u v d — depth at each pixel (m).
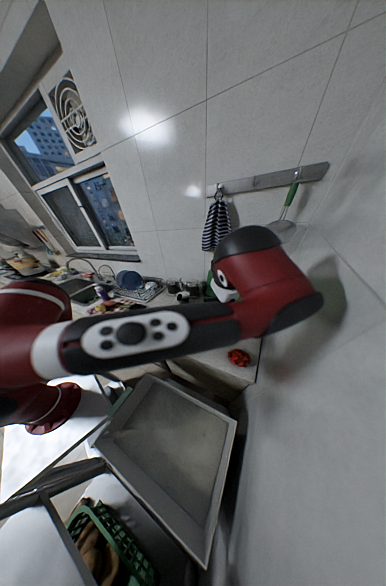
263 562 0.168
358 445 0.112
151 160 0.614
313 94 0.358
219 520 0.367
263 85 0.379
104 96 0.535
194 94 0.440
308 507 0.136
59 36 0.479
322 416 0.157
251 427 0.373
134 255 1.250
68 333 0.149
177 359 0.783
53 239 1.520
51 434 0.525
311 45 0.320
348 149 0.381
